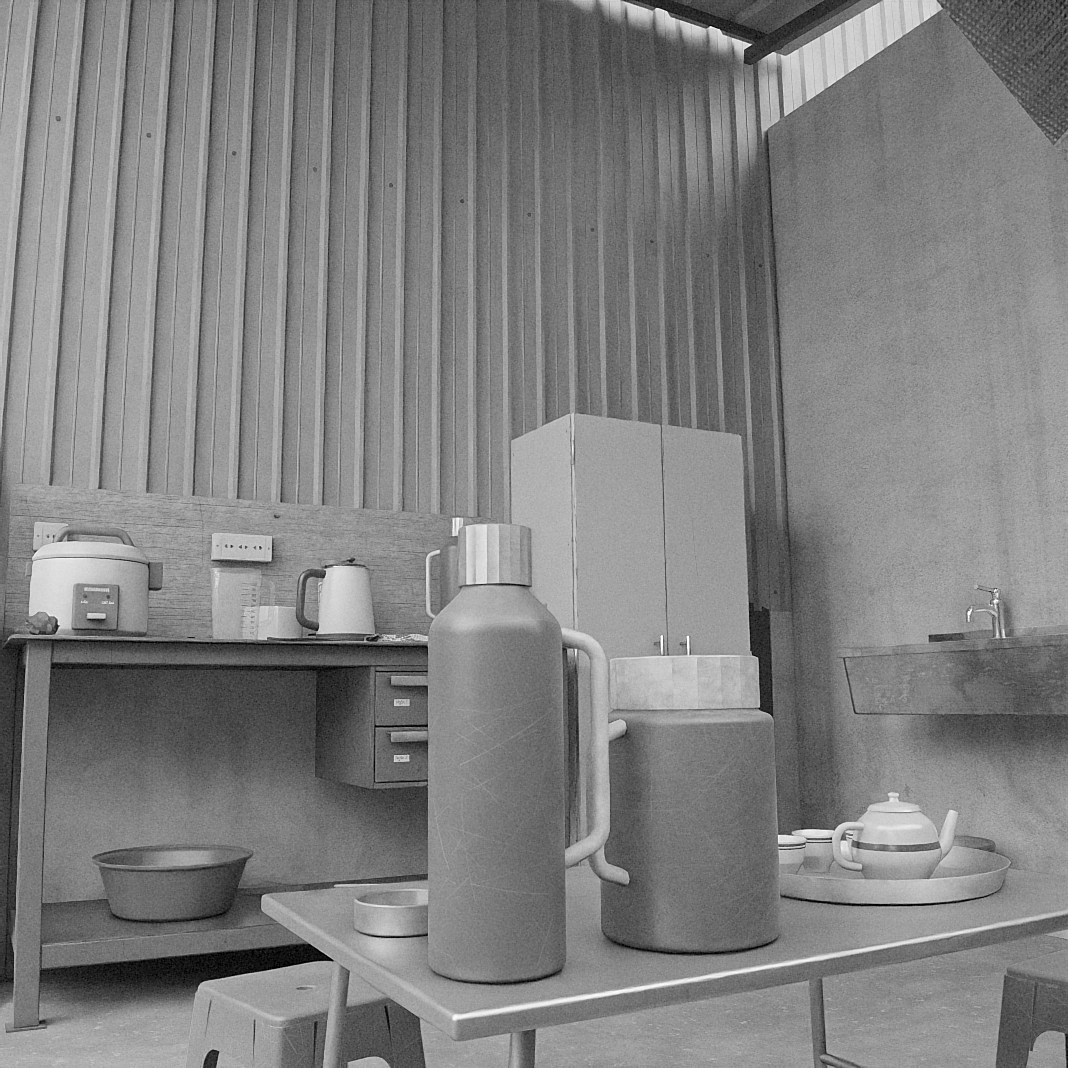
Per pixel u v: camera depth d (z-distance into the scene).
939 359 3.441
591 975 0.911
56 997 2.446
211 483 3.069
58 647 2.334
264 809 3.014
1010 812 3.099
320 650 2.607
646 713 1.030
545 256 3.704
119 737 2.863
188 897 2.476
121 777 2.851
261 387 3.177
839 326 3.856
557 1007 0.840
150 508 2.940
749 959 0.957
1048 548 3.047
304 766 3.084
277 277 3.246
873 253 3.726
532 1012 0.830
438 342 3.448
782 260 4.153
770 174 4.244
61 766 2.786
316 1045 1.421
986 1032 2.125
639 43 4.033
